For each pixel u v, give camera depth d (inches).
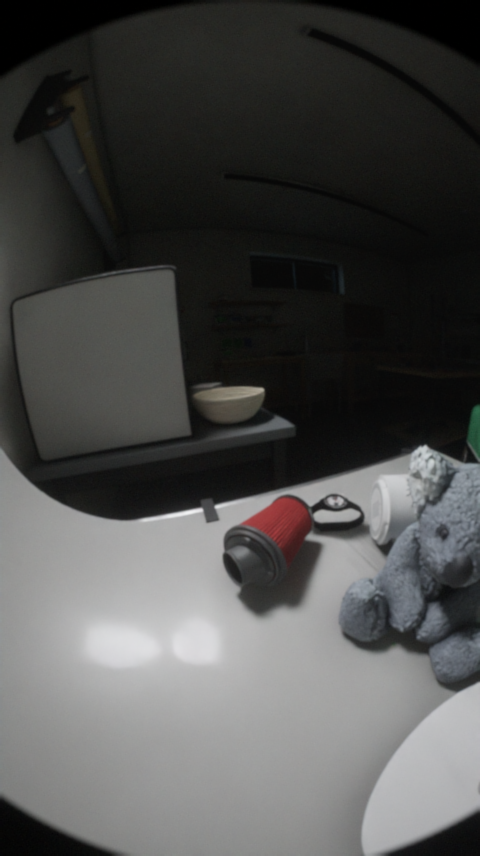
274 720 5.11
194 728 4.78
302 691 6.11
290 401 130.25
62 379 19.08
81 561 11.32
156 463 23.96
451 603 6.39
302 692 6.07
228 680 6.75
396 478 12.29
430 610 6.83
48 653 5.67
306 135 40.11
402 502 11.12
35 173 12.75
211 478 59.22
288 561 10.60
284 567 10.01
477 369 119.70
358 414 136.48
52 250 24.31
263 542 10.17
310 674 6.74
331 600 10.00
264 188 73.04
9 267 15.14
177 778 2.75
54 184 18.46
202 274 114.53
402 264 146.83
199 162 52.99
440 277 125.05
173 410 23.37
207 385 34.56
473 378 66.75
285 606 10.03
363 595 7.56
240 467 84.99
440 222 76.78
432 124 20.52
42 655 5.42
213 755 3.80
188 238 105.66
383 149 39.76
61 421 20.09
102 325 18.95
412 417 125.12
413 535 8.70
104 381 20.51
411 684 5.24
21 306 15.51
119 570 11.87
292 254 124.05
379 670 6.25
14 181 9.91
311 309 138.12
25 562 8.74
